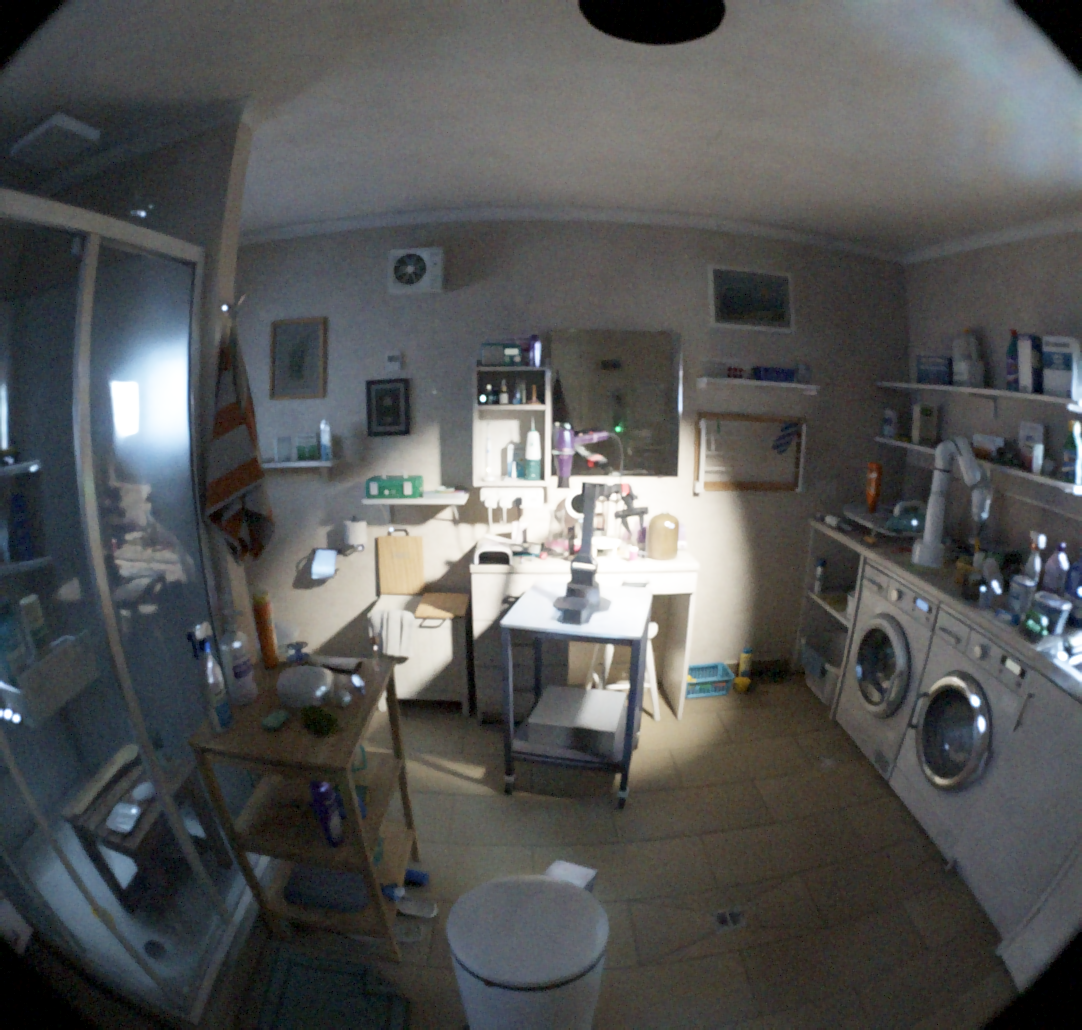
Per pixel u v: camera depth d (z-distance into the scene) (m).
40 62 0.438
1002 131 0.900
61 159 0.968
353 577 2.948
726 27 0.903
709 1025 0.969
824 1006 0.921
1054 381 1.446
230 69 0.956
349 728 1.234
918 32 0.645
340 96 1.270
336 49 0.998
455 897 1.562
